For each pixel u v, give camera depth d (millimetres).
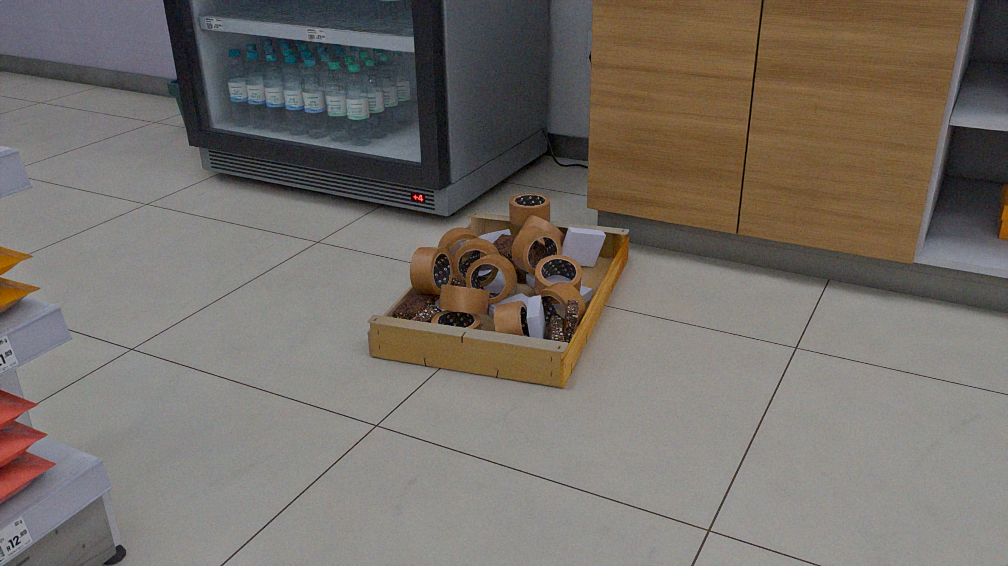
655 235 2283
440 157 2318
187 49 2561
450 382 1748
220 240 2366
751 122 1987
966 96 1966
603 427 1611
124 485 1486
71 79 3856
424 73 2226
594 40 2077
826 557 1322
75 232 2423
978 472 1491
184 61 2578
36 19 3816
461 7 2266
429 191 2406
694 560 1319
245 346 1879
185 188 2711
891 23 1783
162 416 1659
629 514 1408
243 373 1786
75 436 1608
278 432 1610
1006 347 1841
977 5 1928
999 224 2058
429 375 1771
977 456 1528
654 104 2072
